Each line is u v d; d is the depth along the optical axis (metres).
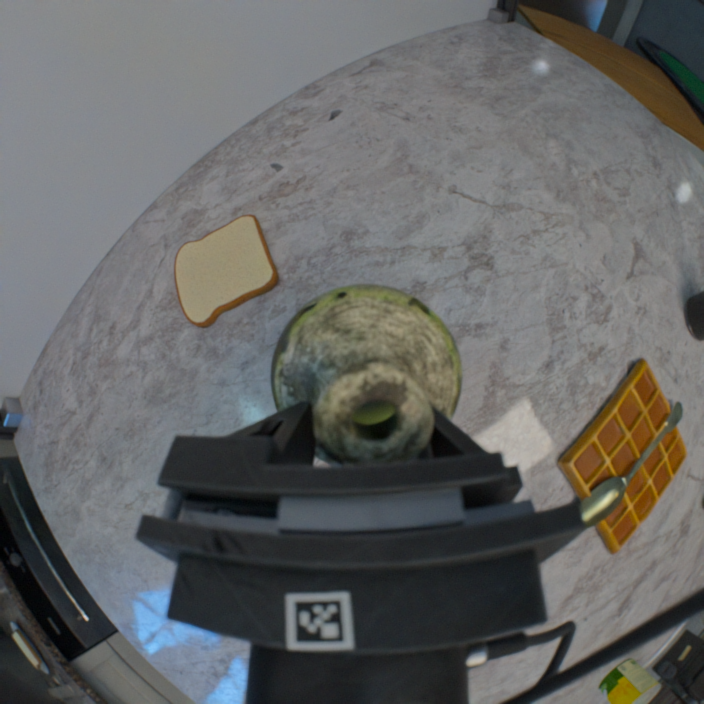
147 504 0.298
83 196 0.274
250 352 0.317
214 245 0.331
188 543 0.056
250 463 0.073
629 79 0.447
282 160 0.360
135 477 0.305
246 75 0.310
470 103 0.355
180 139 0.328
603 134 0.328
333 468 0.070
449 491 0.064
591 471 0.246
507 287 0.301
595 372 0.274
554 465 0.263
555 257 0.301
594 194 0.310
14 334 0.292
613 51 0.482
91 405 0.329
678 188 0.297
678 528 0.212
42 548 0.413
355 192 0.339
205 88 0.288
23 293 0.275
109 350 0.339
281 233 0.338
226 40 0.242
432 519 0.060
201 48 0.232
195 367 0.320
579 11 1.759
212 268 0.325
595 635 0.201
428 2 0.326
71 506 0.307
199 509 0.078
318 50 0.338
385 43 0.388
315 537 0.057
